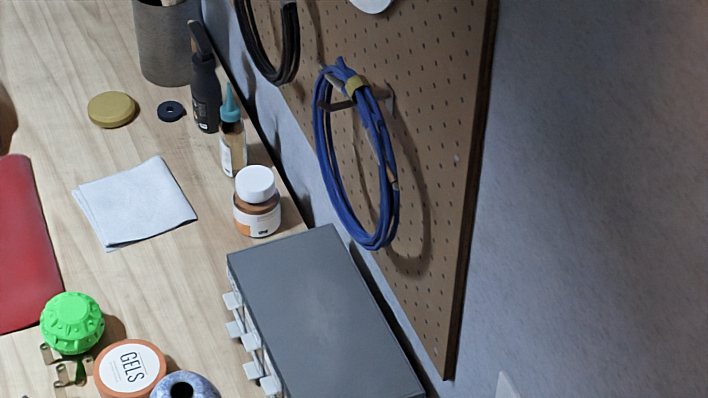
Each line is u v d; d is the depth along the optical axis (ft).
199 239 5.373
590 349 3.180
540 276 3.352
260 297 4.663
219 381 4.855
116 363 4.789
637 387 2.989
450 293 3.951
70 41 6.301
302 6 4.642
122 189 5.549
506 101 3.254
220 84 5.707
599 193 2.904
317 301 4.653
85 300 4.840
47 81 6.083
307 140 5.094
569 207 3.073
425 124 3.753
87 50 6.253
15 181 5.526
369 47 4.048
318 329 4.561
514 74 3.165
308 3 4.559
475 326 3.932
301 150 5.387
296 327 4.566
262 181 5.237
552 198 3.151
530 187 3.258
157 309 5.101
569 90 2.907
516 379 3.722
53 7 6.494
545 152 3.117
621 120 2.717
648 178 2.675
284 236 4.880
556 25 2.881
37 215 5.404
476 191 3.619
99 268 5.251
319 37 4.544
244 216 5.287
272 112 5.696
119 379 4.737
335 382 4.398
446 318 4.053
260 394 4.815
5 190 5.515
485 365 3.942
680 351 2.746
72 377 4.859
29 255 5.239
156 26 5.792
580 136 2.917
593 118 2.834
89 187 5.548
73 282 5.195
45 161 5.695
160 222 5.406
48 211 5.476
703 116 2.414
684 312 2.684
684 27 2.393
